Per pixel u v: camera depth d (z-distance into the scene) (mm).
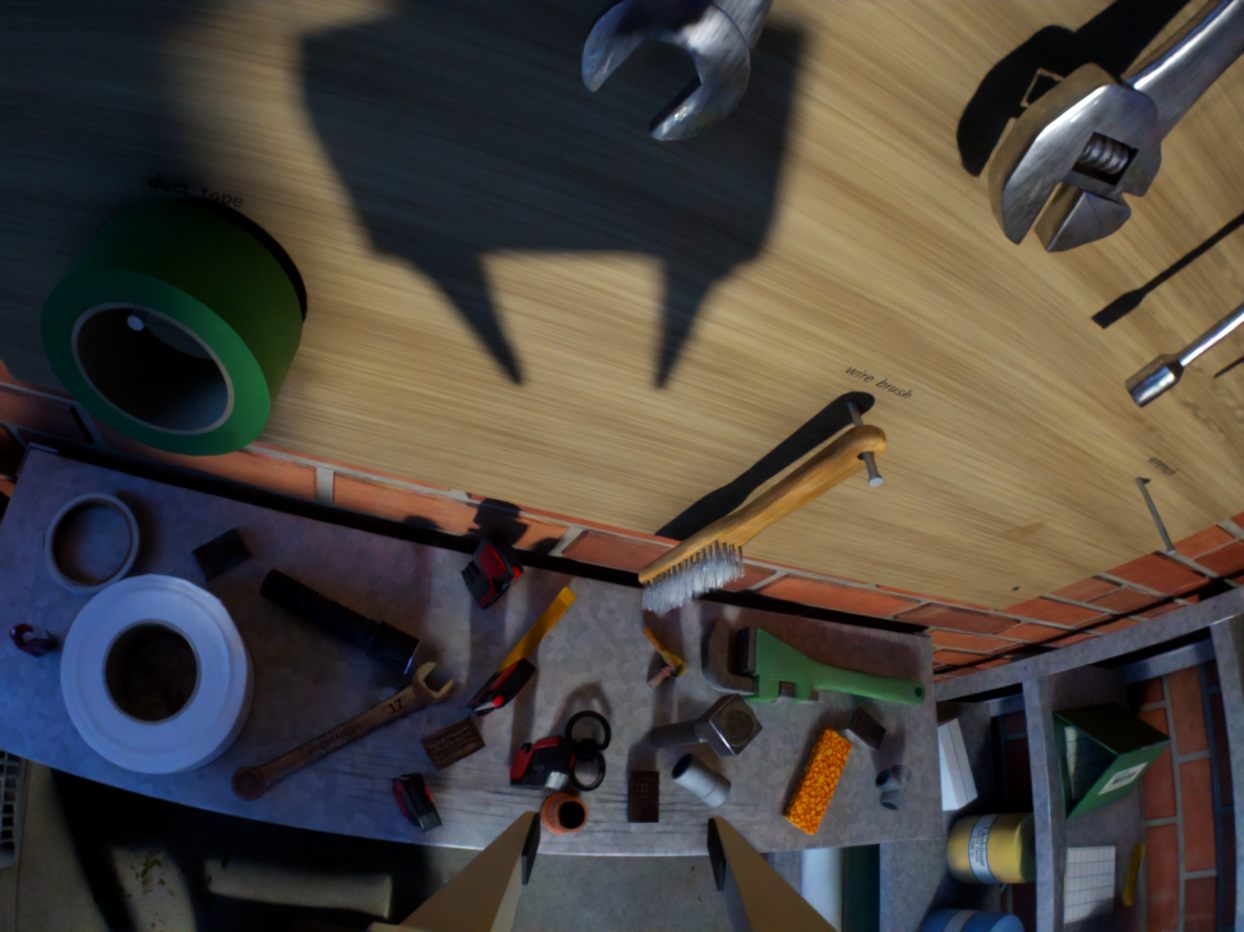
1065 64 157
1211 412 312
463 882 157
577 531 601
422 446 408
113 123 184
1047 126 145
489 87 190
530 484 448
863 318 282
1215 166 171
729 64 143
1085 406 324
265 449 487
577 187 228
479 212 240
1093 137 146
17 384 394
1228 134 157
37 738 377
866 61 172
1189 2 120
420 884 1162
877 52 169
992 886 1146
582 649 624
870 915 1287
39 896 795
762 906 149
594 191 230
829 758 672
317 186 225
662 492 450
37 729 380
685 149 211
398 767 507
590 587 655
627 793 581
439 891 150
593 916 1273
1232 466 364
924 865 1098
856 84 181
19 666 390
